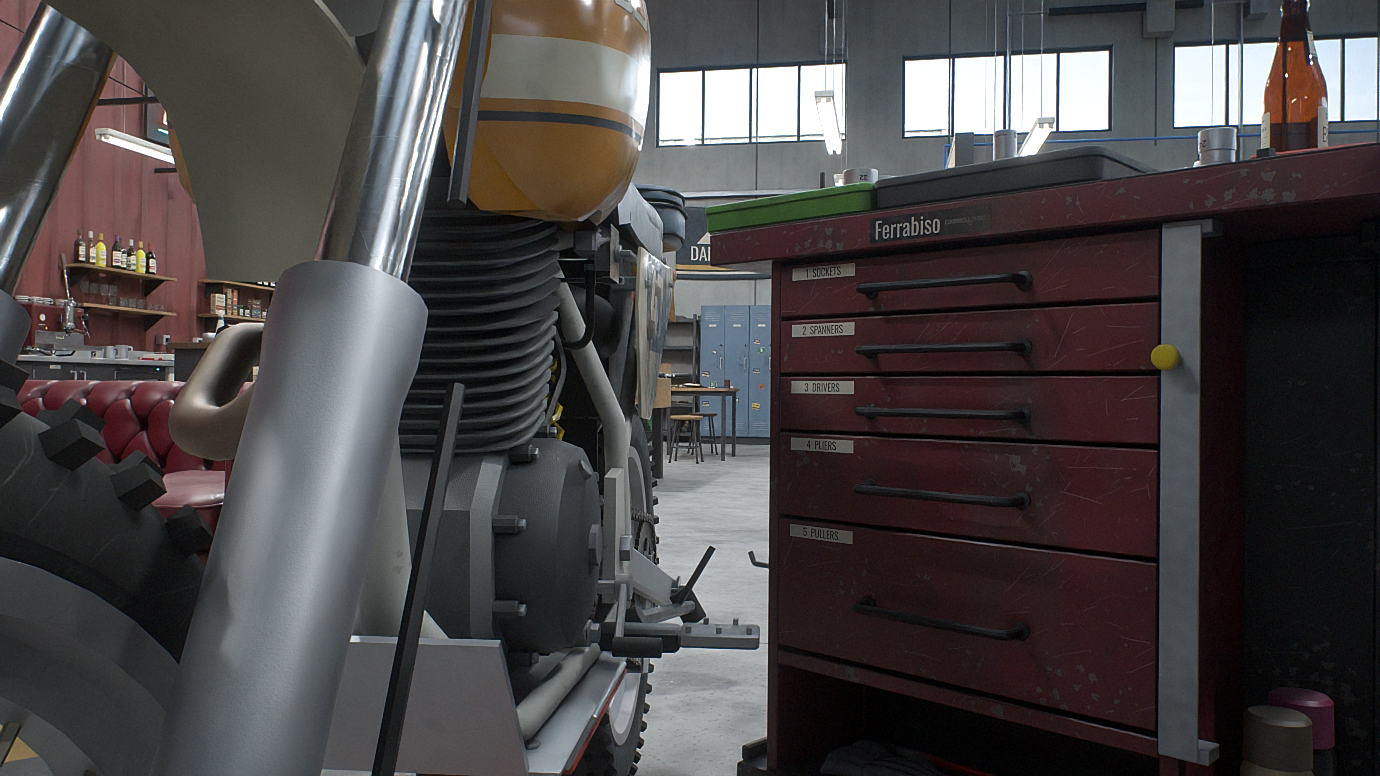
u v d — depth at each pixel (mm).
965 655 1164
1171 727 1001
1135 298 1039
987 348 1107
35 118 508
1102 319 1059
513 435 877
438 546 815
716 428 13060
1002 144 1187
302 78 591
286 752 351
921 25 13100
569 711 930
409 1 521
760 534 4892
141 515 400
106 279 8819
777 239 1338
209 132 600
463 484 830
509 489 856
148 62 558
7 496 330
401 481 730
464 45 688
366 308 424
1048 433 1098
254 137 611
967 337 1167
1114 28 12658
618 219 1089
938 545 1190
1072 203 1062
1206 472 1067
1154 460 1021
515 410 856
